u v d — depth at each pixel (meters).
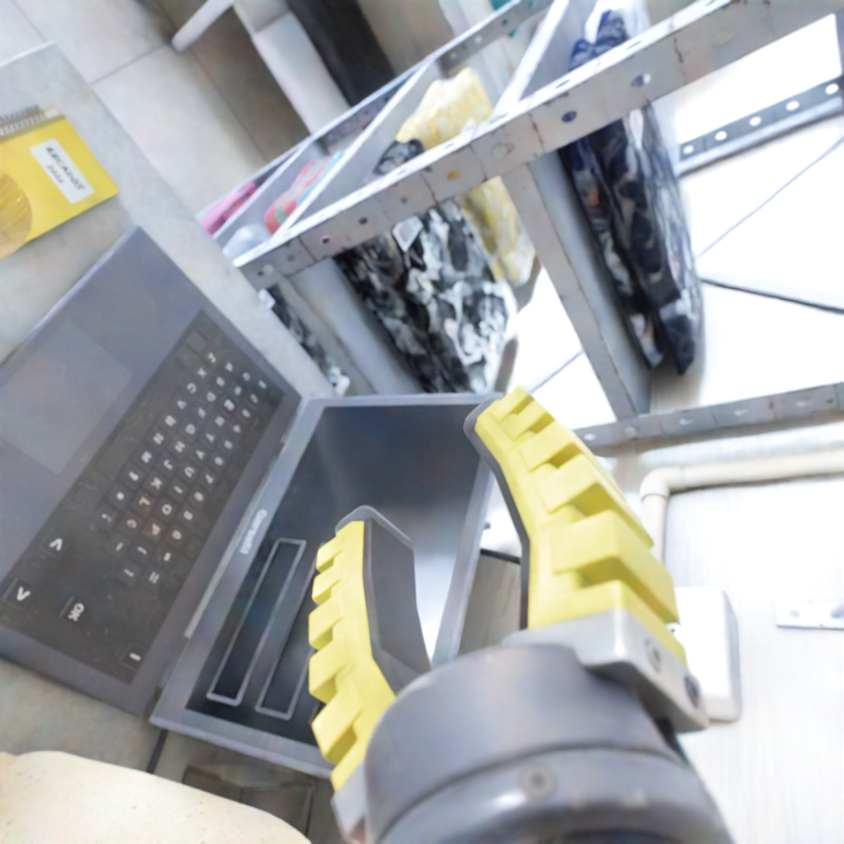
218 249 0.577
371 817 0.080
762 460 0.519
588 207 0.539
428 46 1.848
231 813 0.261
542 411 0.131
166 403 0.484
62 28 1.275
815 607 0.430
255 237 0.953
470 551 0.428
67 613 0.394
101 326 0.450
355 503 0.495
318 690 0.124
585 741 0.071
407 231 0.676
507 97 0.498
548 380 0.810
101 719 0.418
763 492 0.521
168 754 0.453
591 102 0.411
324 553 0.160
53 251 0.446
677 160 0.811
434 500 0.469
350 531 0.159
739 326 0.680
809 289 0.648
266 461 0.561
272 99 1.792
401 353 0.749
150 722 0.424
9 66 0.442
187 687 0.431
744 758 0.394
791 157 0.863
